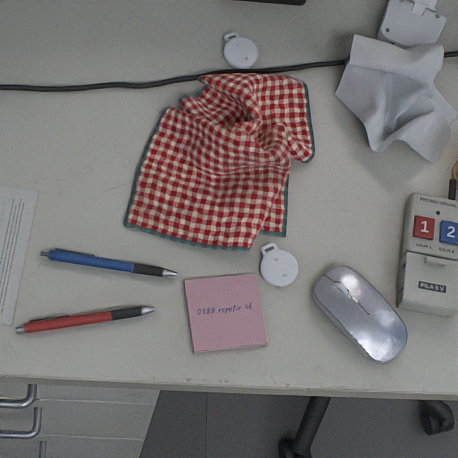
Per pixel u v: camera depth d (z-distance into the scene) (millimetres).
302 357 1098
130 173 1150
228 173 1149
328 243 1149
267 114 1189
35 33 1199
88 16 1216
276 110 1191
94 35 1208
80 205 1129
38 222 1116
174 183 1142
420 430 1851
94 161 1150
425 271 1122
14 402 1111
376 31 1259
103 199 1135
